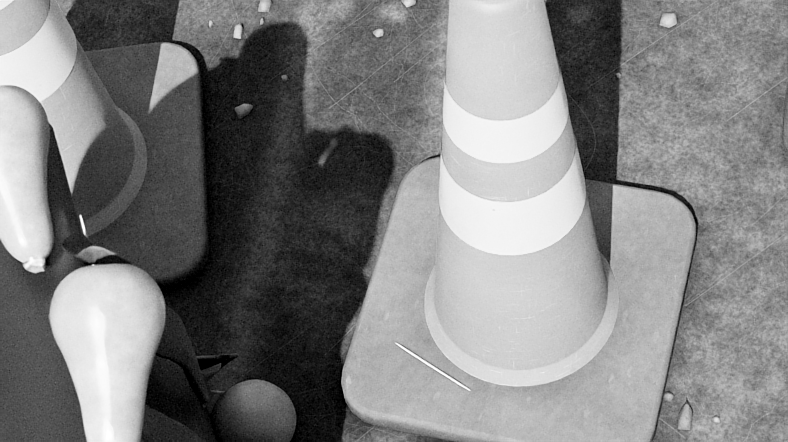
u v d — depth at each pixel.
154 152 1.800
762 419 1.623
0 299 1.228
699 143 1.776
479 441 1.621
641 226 1.708
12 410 1.190
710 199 1.742
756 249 1.711
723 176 1.754
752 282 1.693
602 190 1.732
